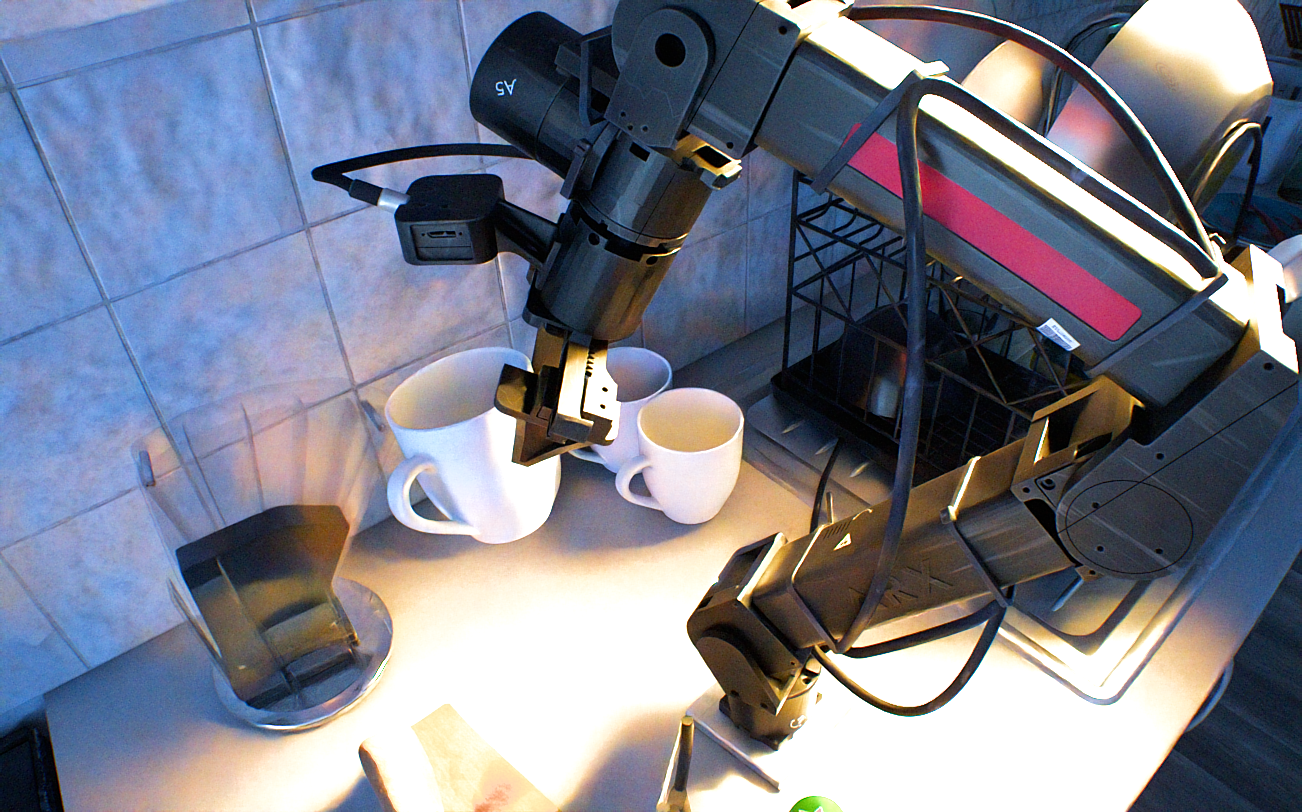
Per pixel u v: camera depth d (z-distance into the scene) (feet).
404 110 1.921
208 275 1.797
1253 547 2.184
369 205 1.987
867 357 2.612
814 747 1.785
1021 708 1.852
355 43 1.765
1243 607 2.019
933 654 2.002
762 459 2.614
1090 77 0.965
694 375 3.016
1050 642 1.988
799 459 2.622
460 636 2.126
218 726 1.903
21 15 0.613
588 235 1.221
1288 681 4.894
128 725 1.900
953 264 0.964
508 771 1.802
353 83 1.809
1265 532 2.226
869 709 1.890
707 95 0.996
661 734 1.873
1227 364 0.817
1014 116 2.078
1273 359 0.761
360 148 1.897
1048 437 1.146
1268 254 1.775
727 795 1.738
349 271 2.030
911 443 0.969
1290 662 5.006
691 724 1.434
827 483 2.518
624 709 1.933
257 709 1.896
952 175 0.902
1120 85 1.553
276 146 1.764
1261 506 2.311
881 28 1.990
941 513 1.195
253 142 1.726
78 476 1.792
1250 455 0.827
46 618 1.885
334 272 2.004
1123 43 1.546
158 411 1.864
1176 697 1.827
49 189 1.493
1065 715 1.824
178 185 1.661
